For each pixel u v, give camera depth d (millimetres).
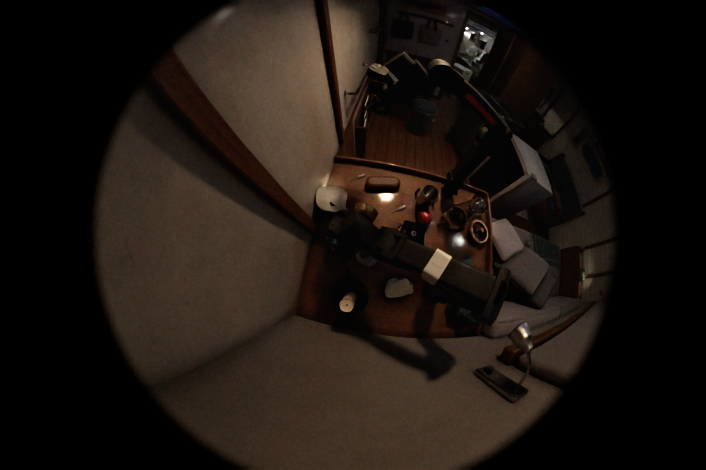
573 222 684
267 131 231
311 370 234
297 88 255
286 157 326
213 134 113
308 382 194
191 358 94
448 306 532
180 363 68
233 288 224
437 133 1695
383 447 61
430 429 82
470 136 1192
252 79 134
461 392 156
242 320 245
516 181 728
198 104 71
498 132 247
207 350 134
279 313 420
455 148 1631
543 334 196
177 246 109
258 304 307
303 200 482
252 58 104
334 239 604
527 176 606
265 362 209
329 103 454
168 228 94
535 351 144
